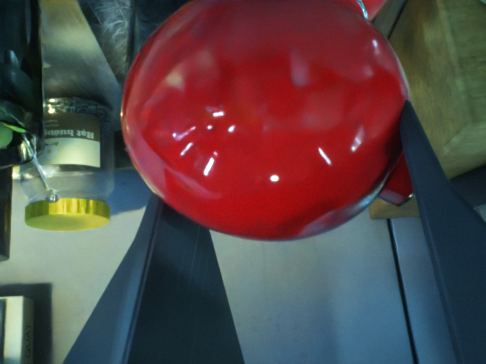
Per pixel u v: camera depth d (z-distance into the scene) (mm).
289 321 577
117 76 462
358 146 120
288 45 117
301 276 593
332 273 593
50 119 509
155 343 135
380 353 566
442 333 572
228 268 596
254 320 578
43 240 607
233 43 117
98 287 590
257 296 586
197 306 154
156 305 138
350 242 604
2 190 448
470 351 94
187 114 117
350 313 580
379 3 164
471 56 344
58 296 587
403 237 606
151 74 124
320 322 577
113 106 556
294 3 124
